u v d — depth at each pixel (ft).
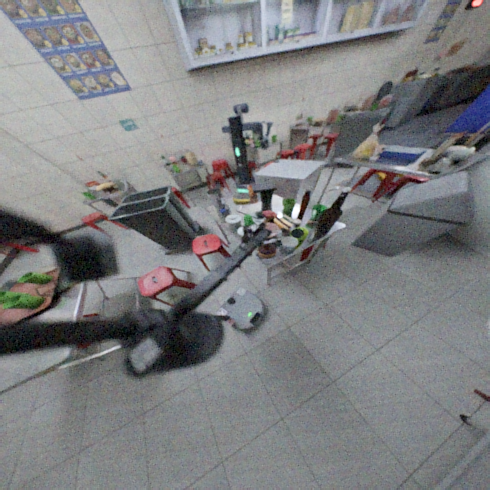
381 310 3.450
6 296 2.446
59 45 4.464
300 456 2.281
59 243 0.634
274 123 9.205
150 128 6.850
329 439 2.344
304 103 9.046
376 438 2.280
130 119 6.337
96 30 4.533
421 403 2.439
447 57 10.998
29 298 2.417
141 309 1.149
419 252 4.301
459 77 11.769
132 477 2.403
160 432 2.694
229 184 10.026
